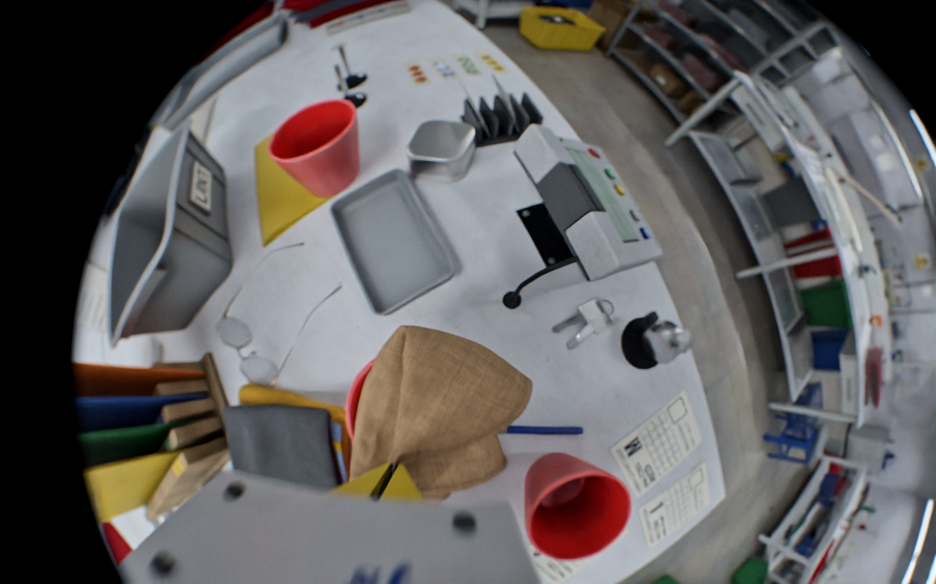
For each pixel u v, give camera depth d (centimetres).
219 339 19.3
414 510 5.8
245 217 18.7
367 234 24.1
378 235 24.4
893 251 114.6
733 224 153.8
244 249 19.5
